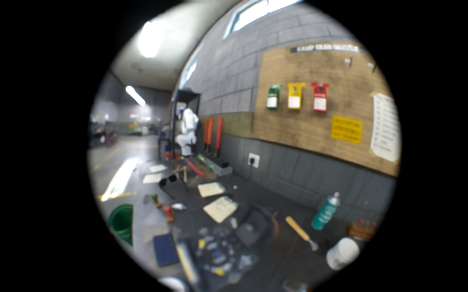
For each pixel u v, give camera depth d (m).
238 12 0.676
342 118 0.270
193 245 0.123
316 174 0.390
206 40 1.450
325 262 0.092
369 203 0.154
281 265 0.134
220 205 0.394
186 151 1.033
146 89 5.120
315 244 0.176
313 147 0.383
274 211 0.389
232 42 0.748
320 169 0.376
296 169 0.467
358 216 0.183
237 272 0.081
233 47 0.745
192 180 0.548
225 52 0.847
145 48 1.242
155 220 0.200
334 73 0.243
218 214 0.338
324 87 0.279
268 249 0.198
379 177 0.137
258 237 0.154
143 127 6.032
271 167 0.574
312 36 0.240
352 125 0.239
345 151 0.273
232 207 0.394
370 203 0.149
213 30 1.220
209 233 0.166
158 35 0.985
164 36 1.168
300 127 0.421
